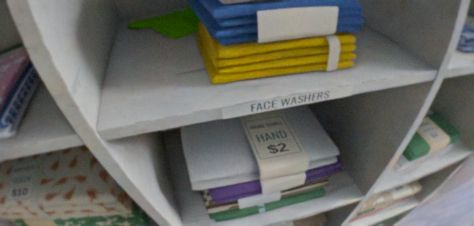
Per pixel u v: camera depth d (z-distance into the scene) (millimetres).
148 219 562
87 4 278
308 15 237
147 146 491
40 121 258
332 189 608
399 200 866
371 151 523
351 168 621
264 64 278
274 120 518
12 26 413
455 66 315
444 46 279
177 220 517
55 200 377
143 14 504
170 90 286
